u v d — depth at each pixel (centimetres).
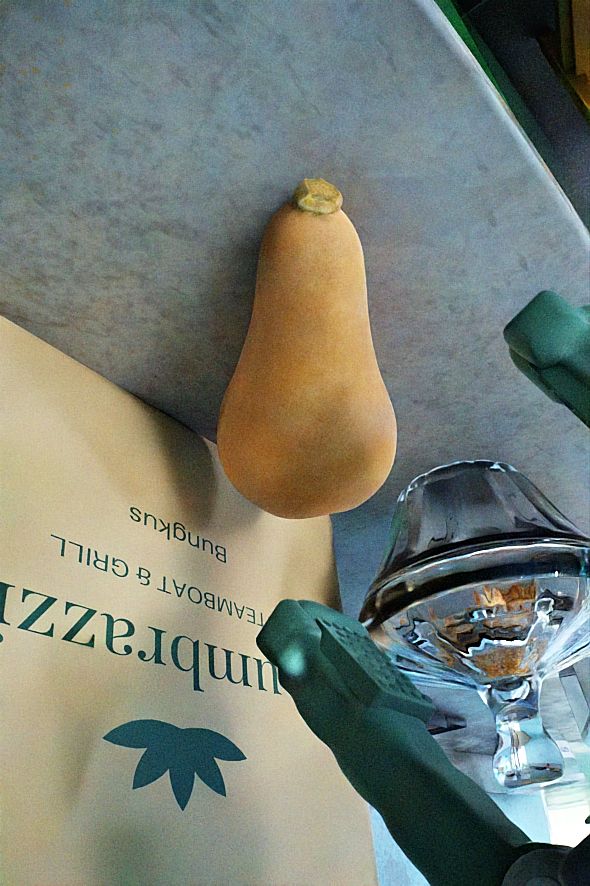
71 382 25.8
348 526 40.6
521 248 24.0
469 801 13.5
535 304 16.0
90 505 24.2
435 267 24.4
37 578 21.2
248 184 20.9
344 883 27.2
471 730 96.1
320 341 21.3
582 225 24.7
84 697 20.9
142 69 17.7
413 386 29.9
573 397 15.1
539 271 25.0
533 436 34.2
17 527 21.4
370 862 28.9
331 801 28.7
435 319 26.6
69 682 20.7
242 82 18.3
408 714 16.2
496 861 12.2
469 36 70.1
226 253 23.0
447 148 20.5
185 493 28.8
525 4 96.8
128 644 23.1
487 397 31.1
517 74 106.2
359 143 20.1
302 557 34.5
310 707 16.9
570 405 15.1
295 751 28.1
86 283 23.6
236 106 18.8
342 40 17.5
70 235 21.9
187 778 22.9
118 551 24.4
